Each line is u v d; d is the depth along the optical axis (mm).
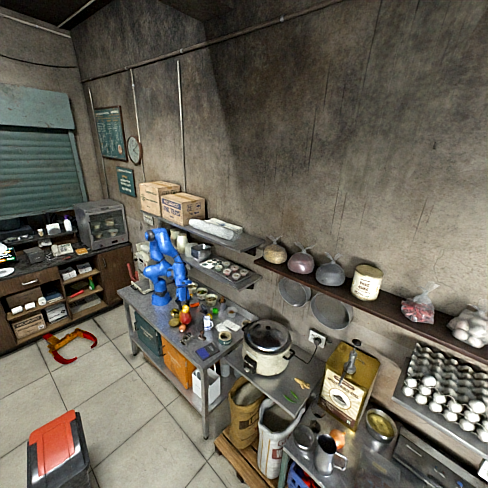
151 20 2017
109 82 2728
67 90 3110
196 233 1930
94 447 2032
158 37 2016
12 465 1943
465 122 983
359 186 1298
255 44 1474
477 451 987
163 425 2183
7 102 2653
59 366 2702
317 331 1720
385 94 1121
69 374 2616
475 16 906
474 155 990
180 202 1981
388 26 1059
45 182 3147
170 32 1912
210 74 1761
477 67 931
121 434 2115
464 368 1160
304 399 1510
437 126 1037
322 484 1218
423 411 1097
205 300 2355
